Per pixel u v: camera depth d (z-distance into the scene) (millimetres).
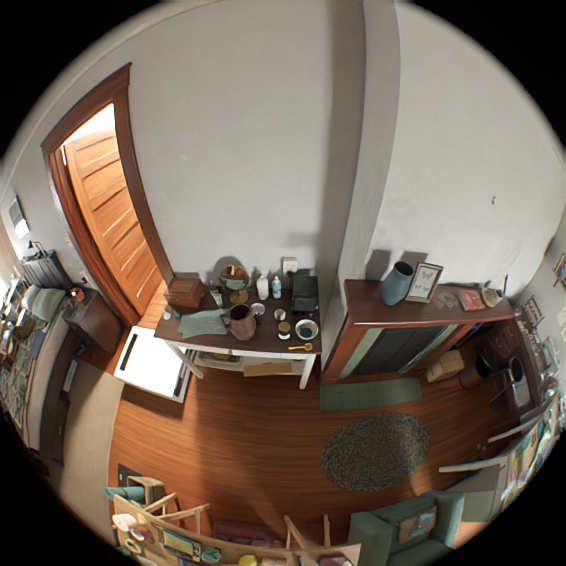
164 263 1143
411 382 1495
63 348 1128
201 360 1500
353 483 938
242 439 1226
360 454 1111
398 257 672
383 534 316
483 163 334
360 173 692
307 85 482
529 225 401
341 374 1506
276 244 1051
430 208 513
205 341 993
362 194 694
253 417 1359
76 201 919
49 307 1051
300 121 603
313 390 1524
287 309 1148
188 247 1077
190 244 1062
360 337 996
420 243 616
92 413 1062
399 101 295
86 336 1307
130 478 626
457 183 423
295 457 1135
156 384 1287
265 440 1231
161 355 1471
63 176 632
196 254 1114
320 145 674
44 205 661
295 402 1455
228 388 1518
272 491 927
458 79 155
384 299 663
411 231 587
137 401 1308
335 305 1169
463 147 328
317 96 516
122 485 642
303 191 833
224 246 1070
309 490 932
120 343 1696
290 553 256
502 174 323
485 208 449
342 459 1099
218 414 1354
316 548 281
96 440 876
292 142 672
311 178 786
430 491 601
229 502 824
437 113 283
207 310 1112
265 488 944
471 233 541
